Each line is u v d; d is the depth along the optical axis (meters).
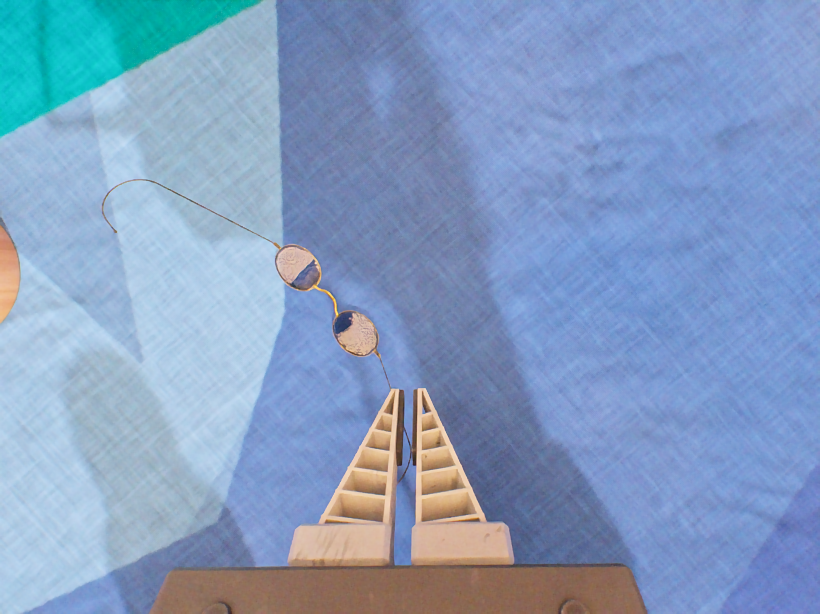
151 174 0.237
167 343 0.240
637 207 0.239
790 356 0.242
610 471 0.243
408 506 0.243
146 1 0.235
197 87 0.236
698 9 0.237
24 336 0.239
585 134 0.238
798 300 0.241
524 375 0.241
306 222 0.238
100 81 0.236
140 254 0.238
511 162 0.238
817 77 0.238
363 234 0.239
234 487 0.242
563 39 0.237
